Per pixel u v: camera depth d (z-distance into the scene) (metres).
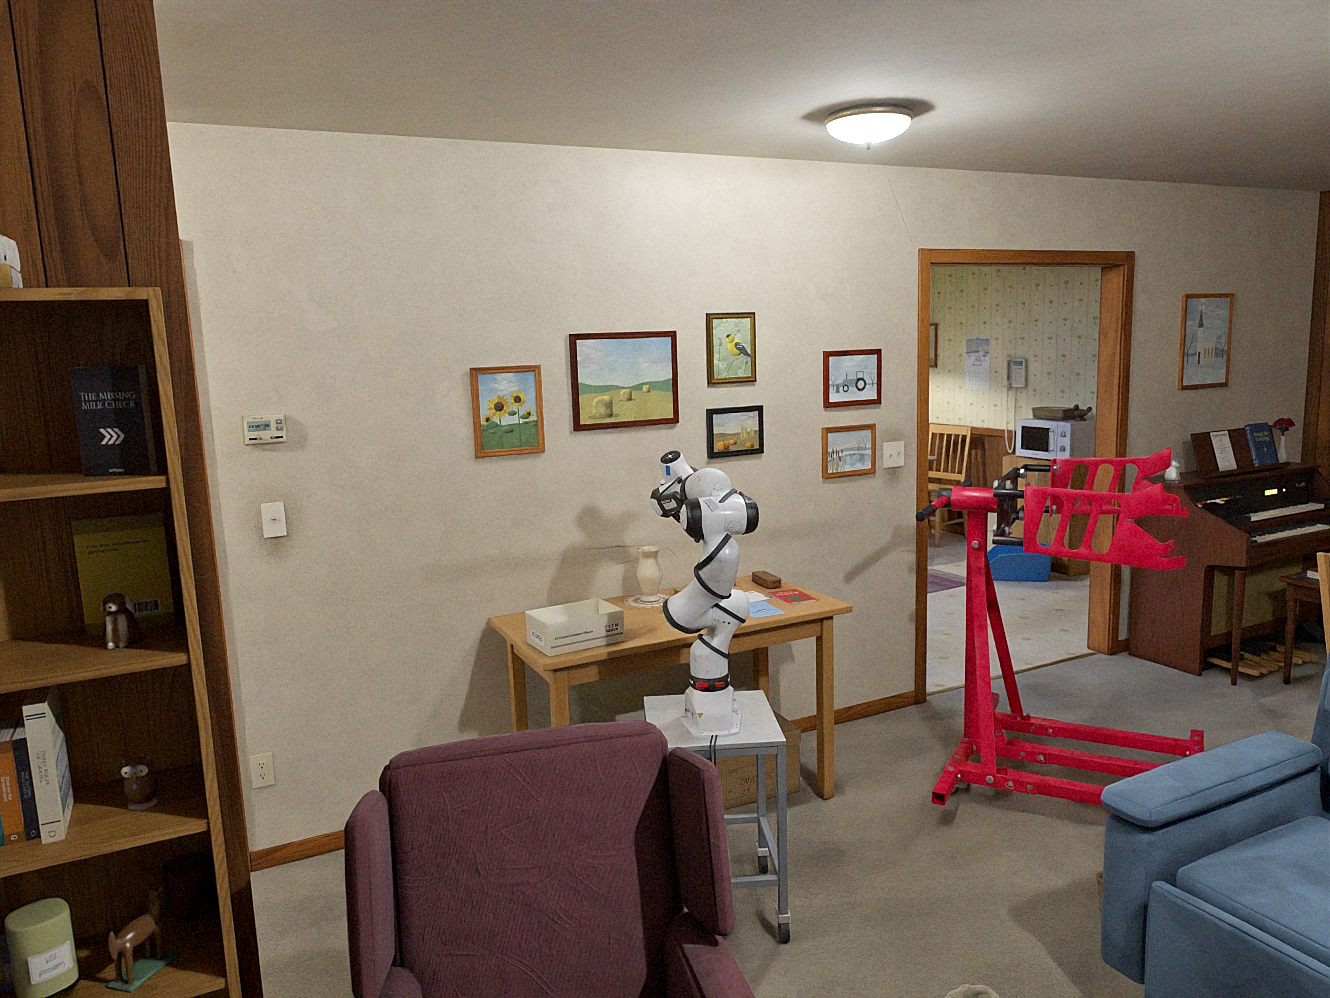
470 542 3.505
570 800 1.918
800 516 4.146
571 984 1.906
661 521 3.846
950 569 7.121
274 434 3.137
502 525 3.551
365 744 3.427
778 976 2.669
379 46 2.259
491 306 3.429
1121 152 3.999
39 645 1.659
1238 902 2.134
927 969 2.676
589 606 3.337
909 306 4.265
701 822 1.832
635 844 1.948
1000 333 7.681
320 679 3.328
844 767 3.938
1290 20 2.299
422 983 1.843
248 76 2.467
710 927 1.843
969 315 7.958
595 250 3.577
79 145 1.683
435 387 3.377
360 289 3.224
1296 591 4.565
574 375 3.582
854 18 2.175
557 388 3.579
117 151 1.709
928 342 4.319
